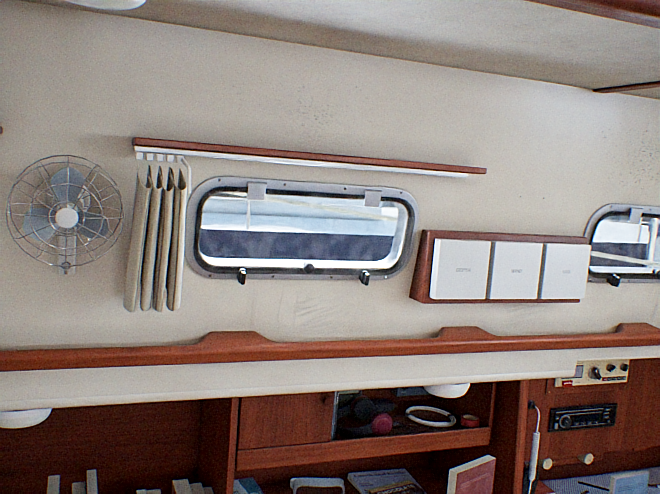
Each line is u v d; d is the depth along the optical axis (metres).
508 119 1.301
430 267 1.298
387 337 1.376
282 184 1.171
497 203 1.360
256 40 1.078
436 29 0.922
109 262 1.116
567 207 1.430
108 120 1.039
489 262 1.338
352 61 1.148
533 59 1.083
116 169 1.068
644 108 1.413
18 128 0.998
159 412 1.727
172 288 1.053
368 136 1.207
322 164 1.132
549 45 0.969
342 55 1.138
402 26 0.920
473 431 1.834
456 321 1.427
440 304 1.396
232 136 1.117
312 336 1.310
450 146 1.275
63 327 1.125
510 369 1.533
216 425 1.581
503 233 1.363
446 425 1.901
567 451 1.904
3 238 1.043
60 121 1.015
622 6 0.486
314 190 1.197
